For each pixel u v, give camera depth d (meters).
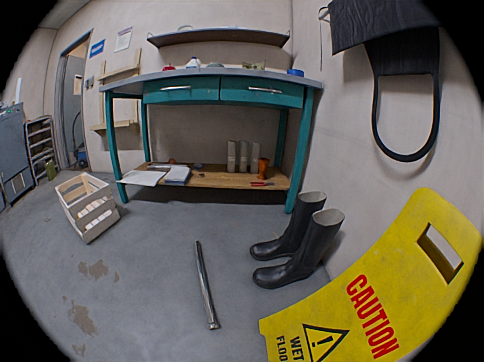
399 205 0.277
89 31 0.632
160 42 0.891
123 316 0.291
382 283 0.124
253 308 0.443
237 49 1.060
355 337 0.099
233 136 1.385
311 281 0.546
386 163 0.340
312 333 0.184
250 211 1.064
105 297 0.327
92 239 0.571
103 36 0.764
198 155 1.444
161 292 0.454
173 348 0.244
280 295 0.496
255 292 0.513
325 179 0.722
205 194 1.240
